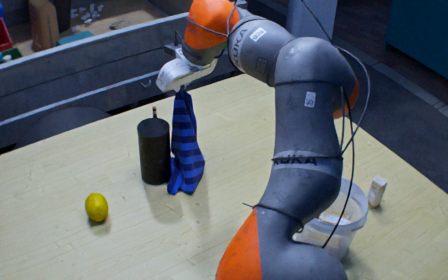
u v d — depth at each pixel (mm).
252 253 832
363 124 3249
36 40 2659
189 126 1537
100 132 1815
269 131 1866
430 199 1605
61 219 1465
